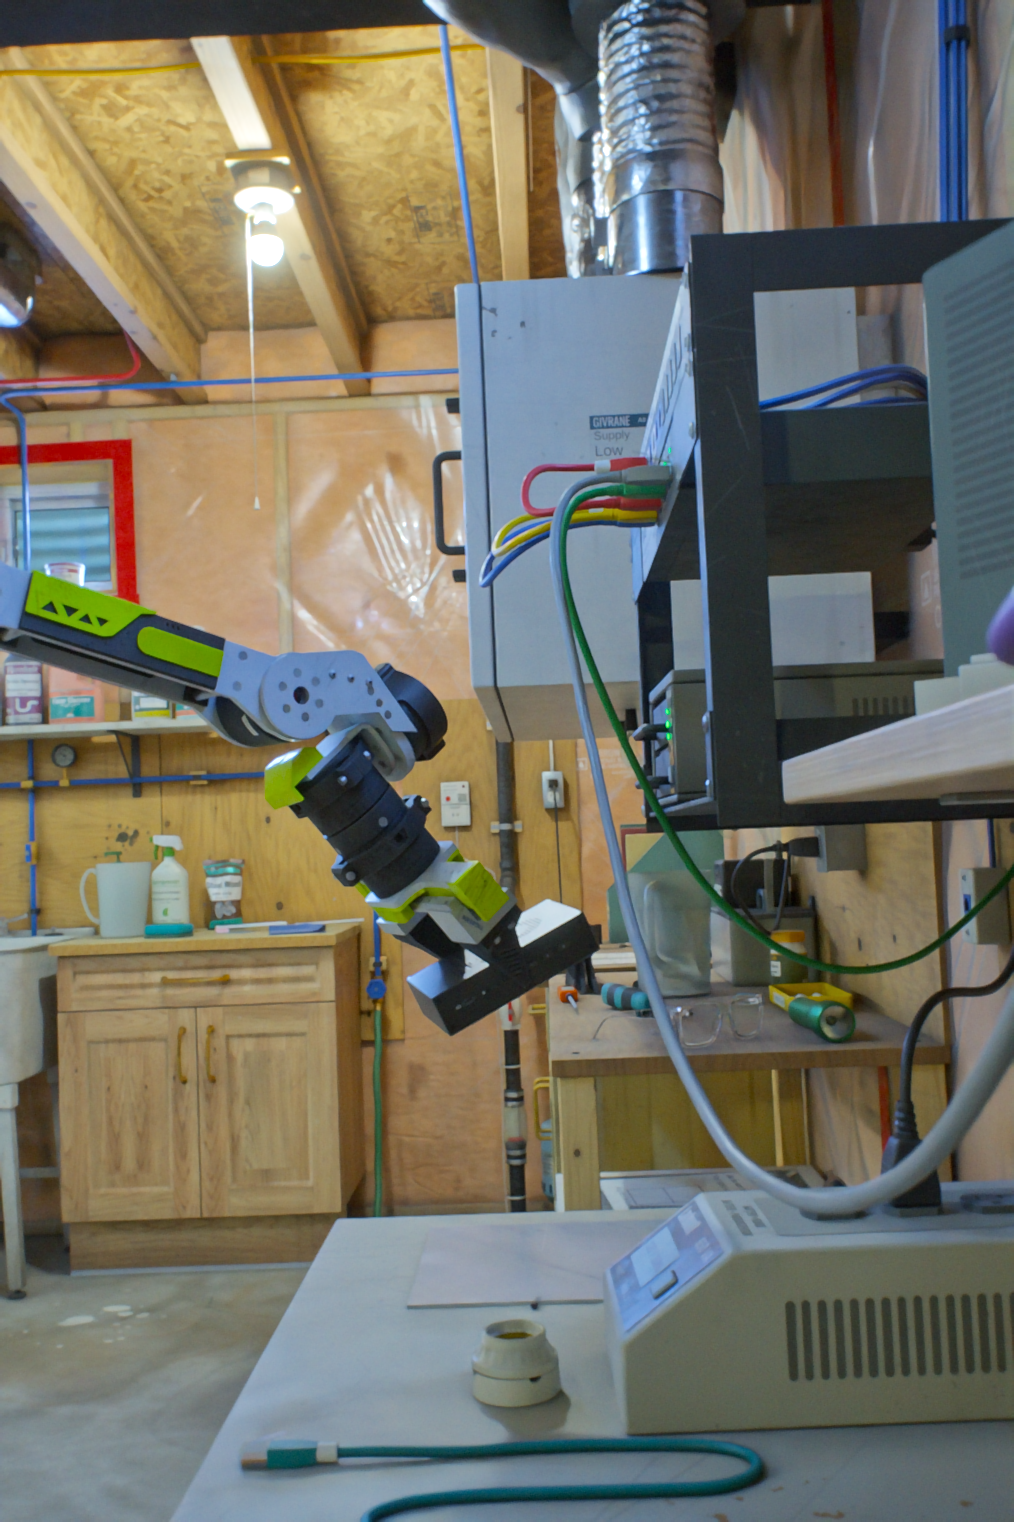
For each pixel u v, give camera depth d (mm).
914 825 1472
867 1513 633
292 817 4074
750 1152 2396
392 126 3074
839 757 493
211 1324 3198
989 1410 725
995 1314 728
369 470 4147
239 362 4183
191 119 3013
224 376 4189
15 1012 3507
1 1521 2288
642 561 1063
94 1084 3592
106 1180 3575
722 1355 726
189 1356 3000
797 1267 728
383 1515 647
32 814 4071
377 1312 933
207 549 4140
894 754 416
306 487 4143
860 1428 723
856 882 1760
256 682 860
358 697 901
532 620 1481
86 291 3895
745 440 679
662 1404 724
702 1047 1446
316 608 4123
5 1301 3433
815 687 965
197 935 3718
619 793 4077
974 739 338
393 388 4177
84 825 4089
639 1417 723
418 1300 947
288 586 4126
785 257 684
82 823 4090
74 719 3909
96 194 3253
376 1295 968
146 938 3659
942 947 1401
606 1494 656
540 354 1497
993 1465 676
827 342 1490
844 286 682
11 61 2705
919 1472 671
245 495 4155
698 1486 656
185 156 3169
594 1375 808
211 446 4157
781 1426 724
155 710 3928
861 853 1699
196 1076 3579
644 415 1490
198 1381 2856
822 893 1982
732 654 673
